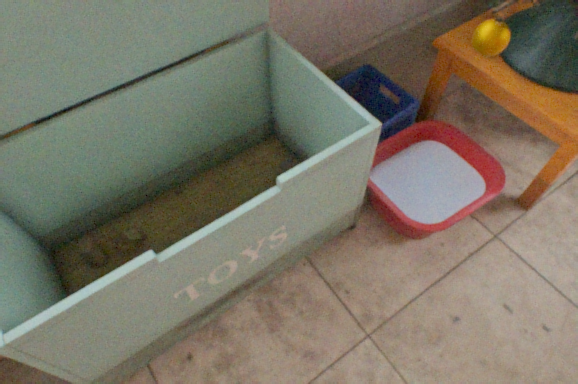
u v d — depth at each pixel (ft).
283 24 3.547
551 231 3.577
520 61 3.246
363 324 3.148
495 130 4.258
